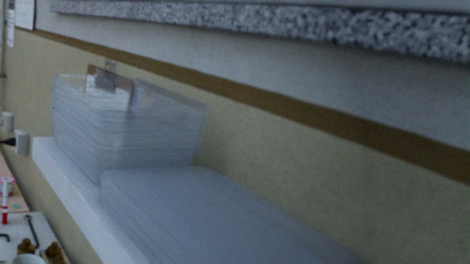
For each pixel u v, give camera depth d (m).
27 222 1.240
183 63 0.585
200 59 0.547
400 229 0.309
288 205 0.418
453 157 0.271
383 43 0.294
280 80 0.420
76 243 1.066
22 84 1.596
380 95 0.320
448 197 0.275
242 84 0.474
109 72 0.797
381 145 0.322
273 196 0.437
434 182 0.284
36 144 0.655
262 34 0.414
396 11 0.291
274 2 0.400
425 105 0.288
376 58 0.322
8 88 1.877
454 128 0.269
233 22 0.450
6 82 1.919
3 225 1.212
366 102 0.332
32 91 1.448
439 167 0.280
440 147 0.279
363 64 0.333
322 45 0.370
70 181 0.511
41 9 1.291
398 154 0.309
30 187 1.539
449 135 0.273
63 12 1.017
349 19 0.319
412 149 0.298
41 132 1.354
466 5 0.243
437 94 0.279
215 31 0.515
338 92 0.357
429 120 0.285
